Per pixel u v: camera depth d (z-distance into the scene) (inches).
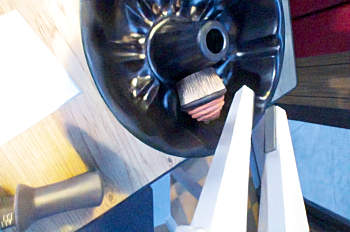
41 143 7.70
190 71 8.44
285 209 2.81
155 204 38.60
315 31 25.87
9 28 6.66
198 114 8.60
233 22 10.58
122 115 5.98
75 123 8.20
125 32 8.57
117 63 8.27
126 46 8.47
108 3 7.31
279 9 8.83
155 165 10.43
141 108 9.07
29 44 7.02
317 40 26.13
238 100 3.97
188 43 7.25
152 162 10.31
